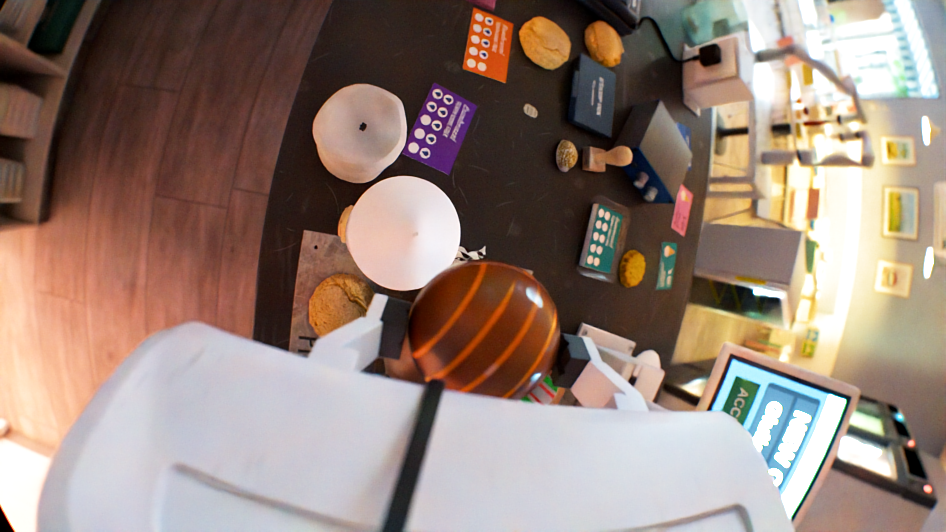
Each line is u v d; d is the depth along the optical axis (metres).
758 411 0.256
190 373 0.055
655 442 0.078
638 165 0.418
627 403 0.101
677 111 0.505
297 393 0.064
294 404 0.061
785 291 1.320
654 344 0.550
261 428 0.053
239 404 0.055
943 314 1.434
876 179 2.415
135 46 0.627
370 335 0.103
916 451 0.598
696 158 0.548
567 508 0.057
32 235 0.501
